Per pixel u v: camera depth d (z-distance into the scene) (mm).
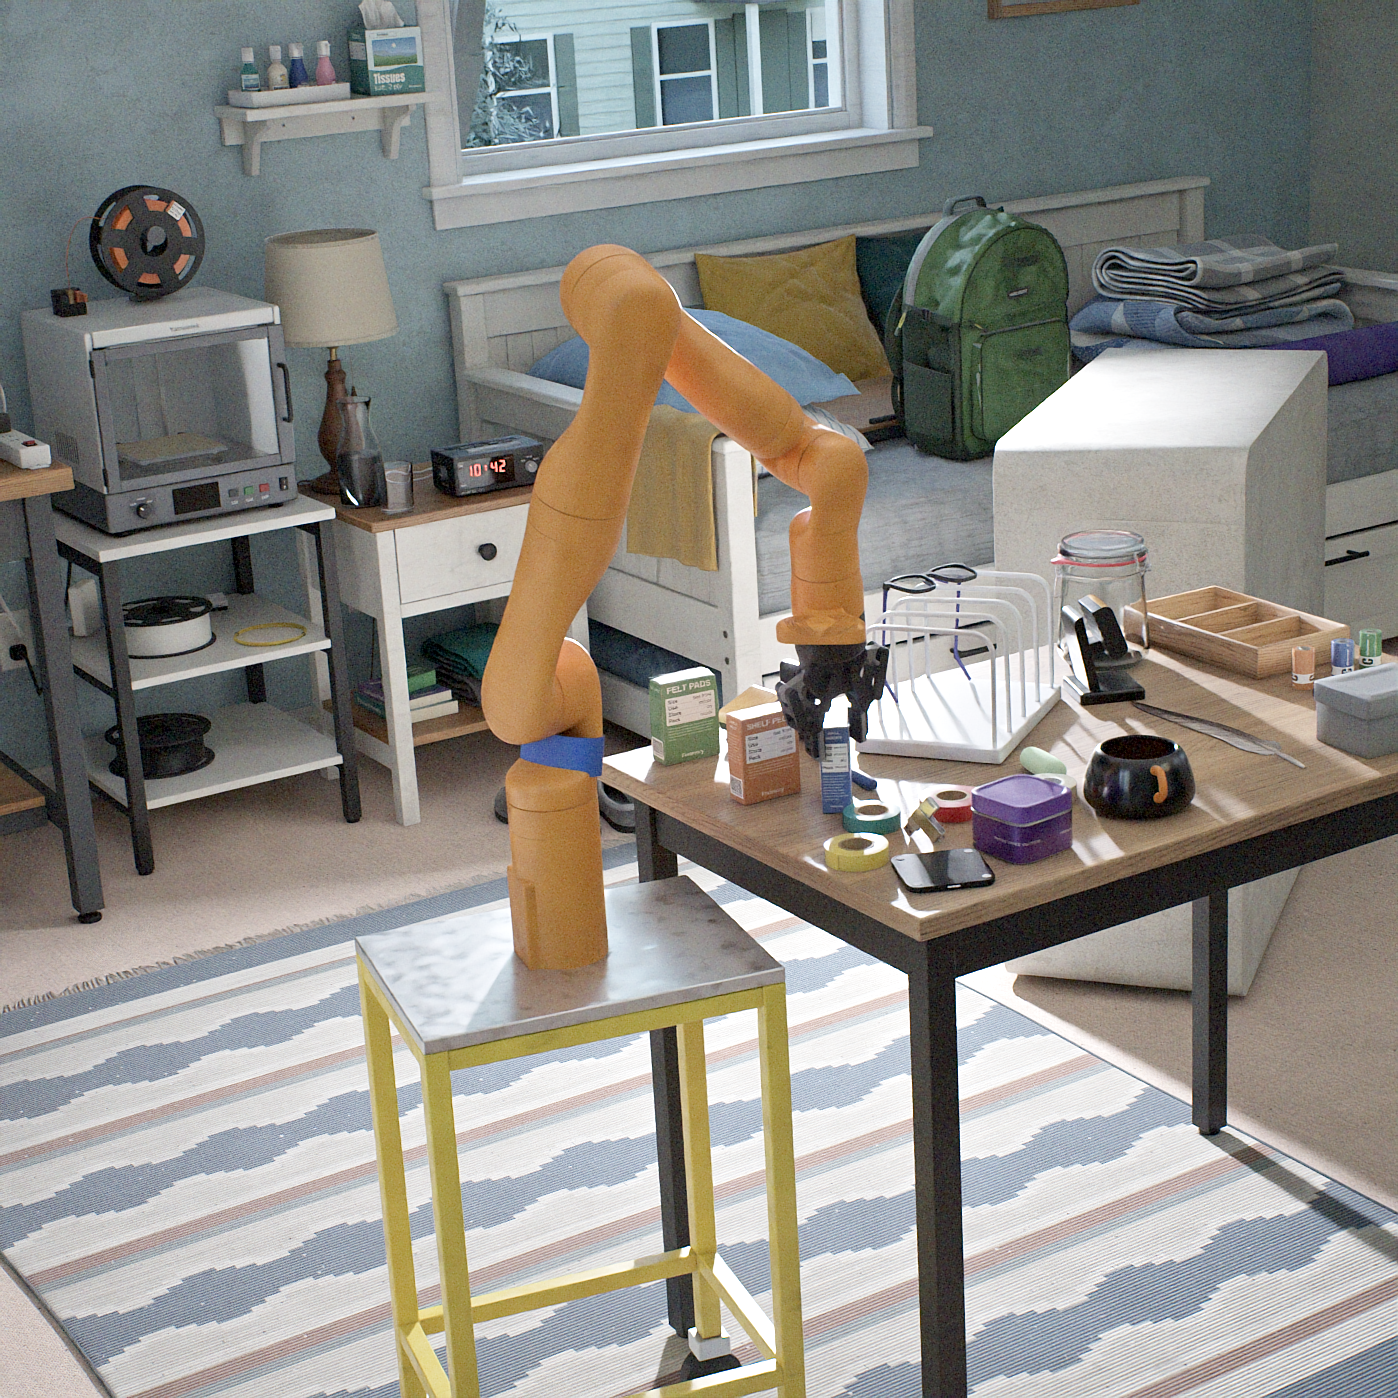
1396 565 5673
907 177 6029
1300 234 6727
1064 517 3902
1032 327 5173
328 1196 3627
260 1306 3358
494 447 5010
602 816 5010
